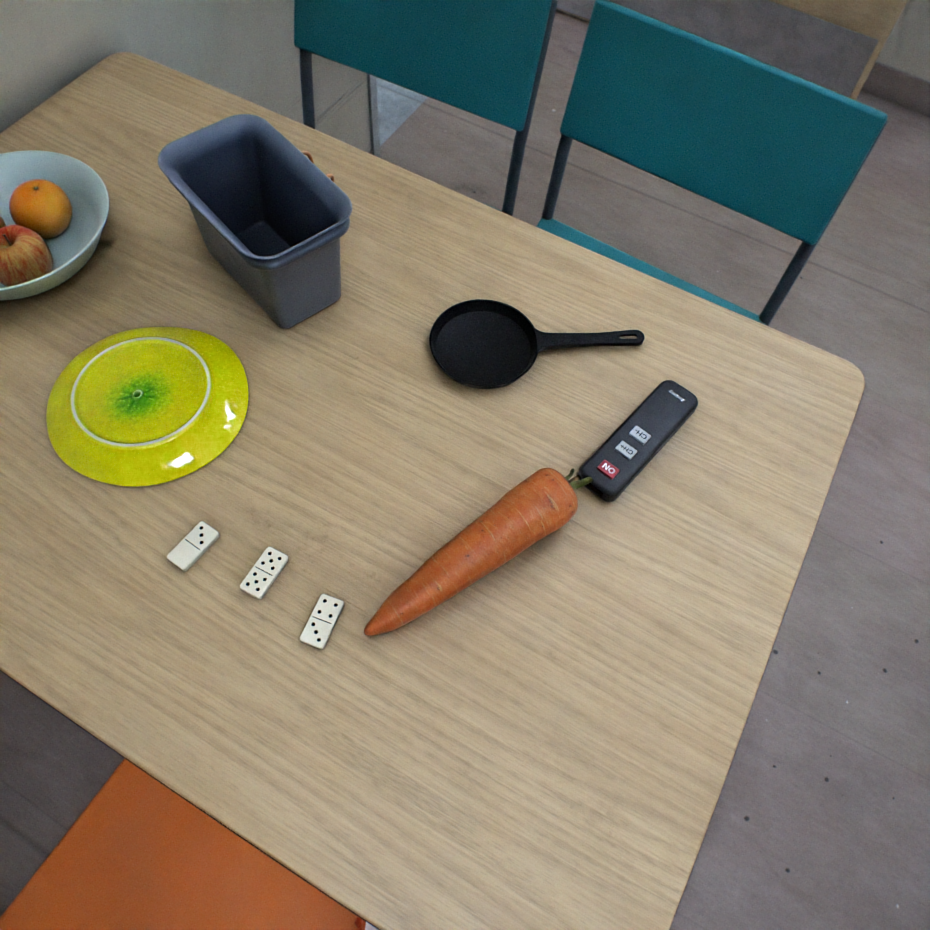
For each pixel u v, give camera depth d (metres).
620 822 0.654
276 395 0.854
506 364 0.892
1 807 1.285
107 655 0.700
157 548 0.755
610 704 0.703
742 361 0.915
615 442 0.822
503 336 0.913
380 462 0.818
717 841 1.323
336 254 0.852
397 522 0.783
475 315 0.927
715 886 1.287
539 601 0.749
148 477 0.785
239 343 0.887
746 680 0.721
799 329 1.923
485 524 0.733
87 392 0.819
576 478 0.782
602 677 0.715
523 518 0.733
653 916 0.619
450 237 0.993
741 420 0.871
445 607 0.740
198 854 0.878
